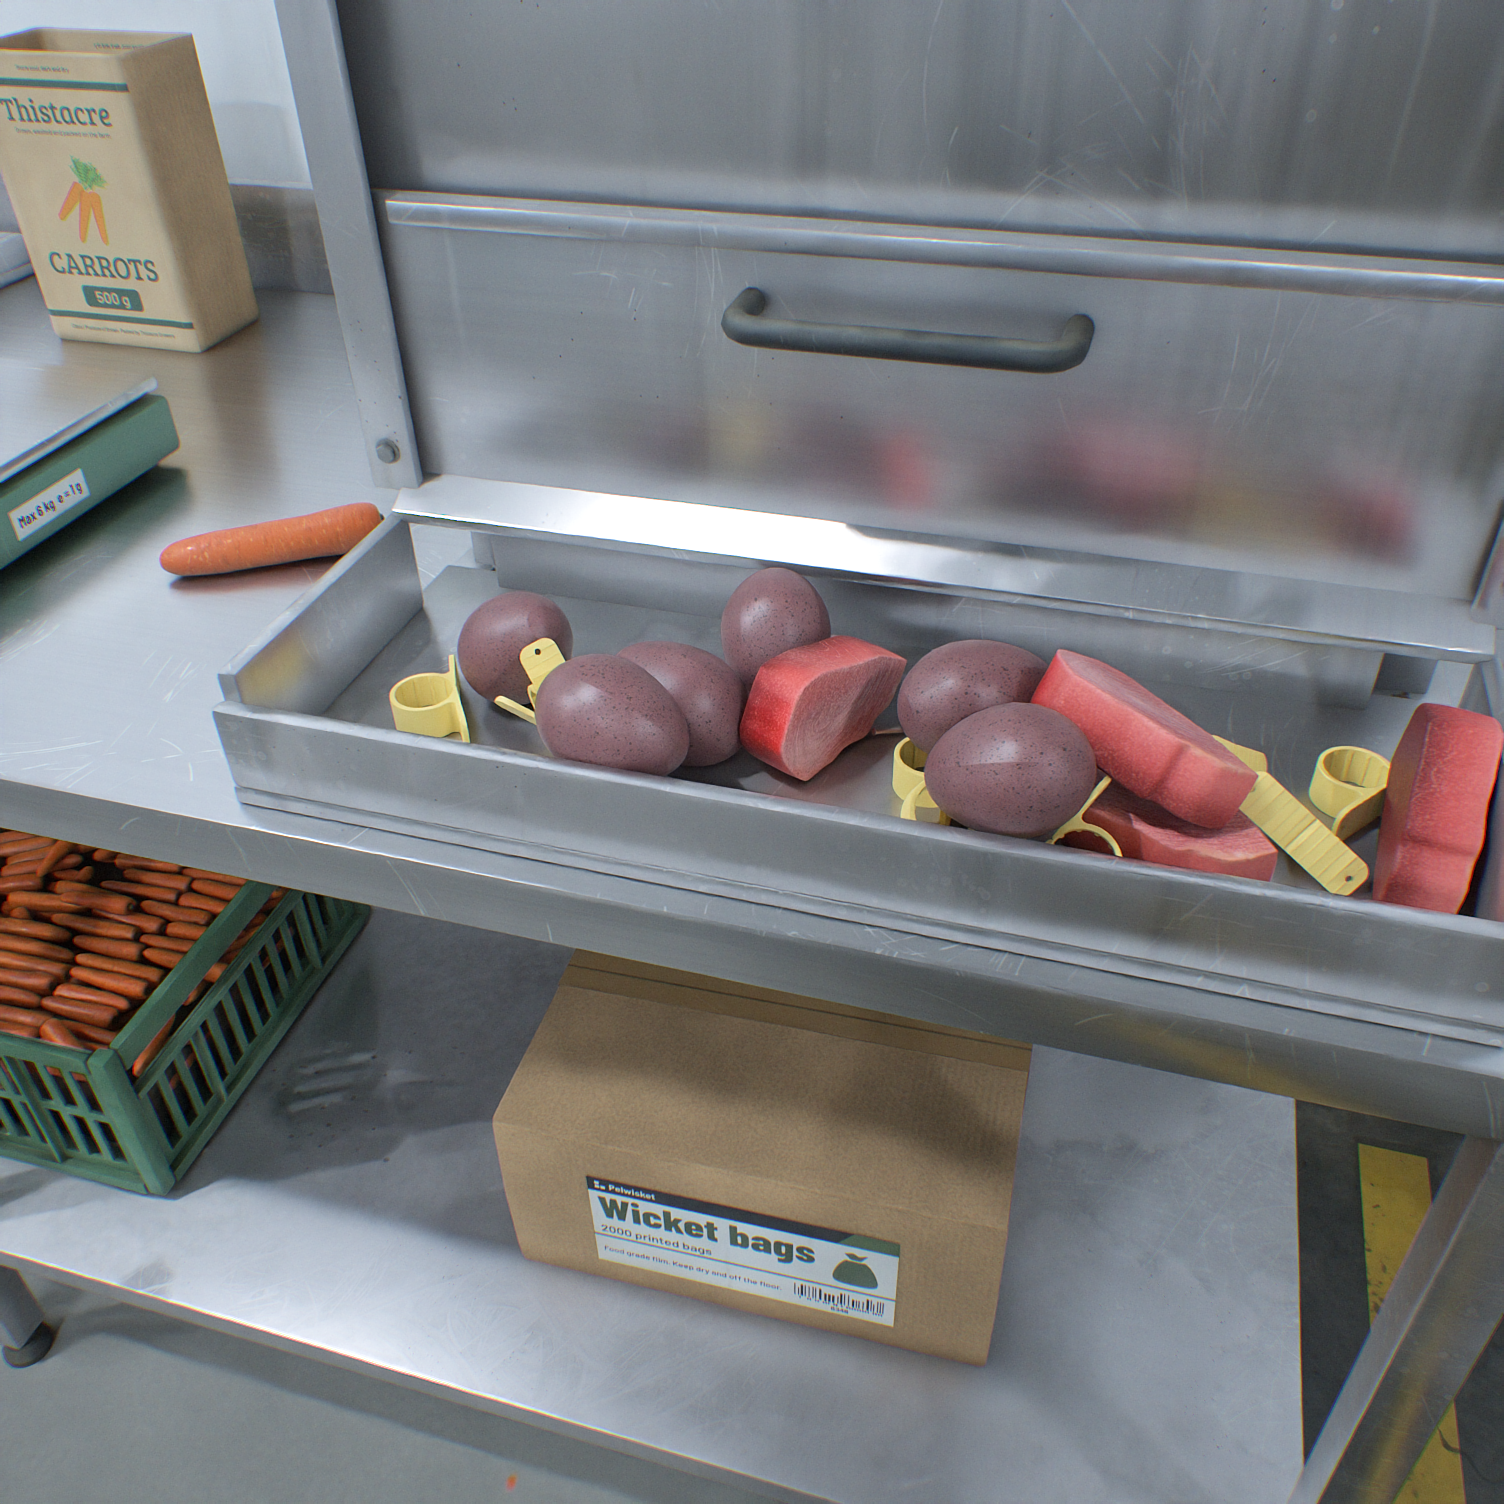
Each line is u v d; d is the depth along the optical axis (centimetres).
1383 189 57.1
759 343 63.0
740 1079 112.3
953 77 59.3
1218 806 58.4
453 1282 119.9
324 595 71.8
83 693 77.7
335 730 64.2
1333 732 70.6
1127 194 60.0
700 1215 109.5
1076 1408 110.0
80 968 136.9
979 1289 105.8
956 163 61.3
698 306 67.8
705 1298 117.4
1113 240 60.5
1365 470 63.1
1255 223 59.2
